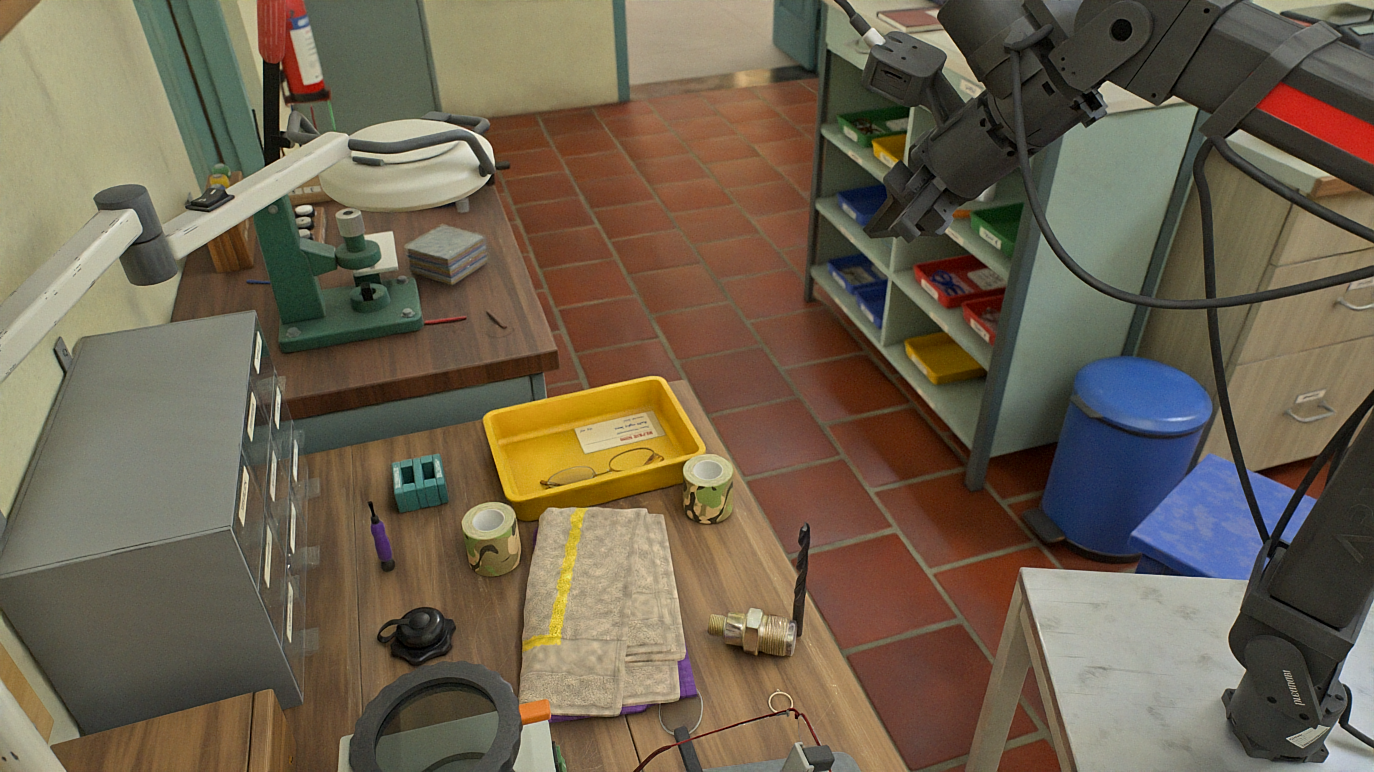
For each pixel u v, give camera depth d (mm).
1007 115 614
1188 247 1896
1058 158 1679
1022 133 581
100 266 556
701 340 2693
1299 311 1807
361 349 1103
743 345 2667
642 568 854
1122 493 1850
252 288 1229
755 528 930
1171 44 529
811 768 573
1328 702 668
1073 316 1925
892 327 2411
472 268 1251
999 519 2069
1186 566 1353
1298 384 1941
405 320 1122
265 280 1246
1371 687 751
